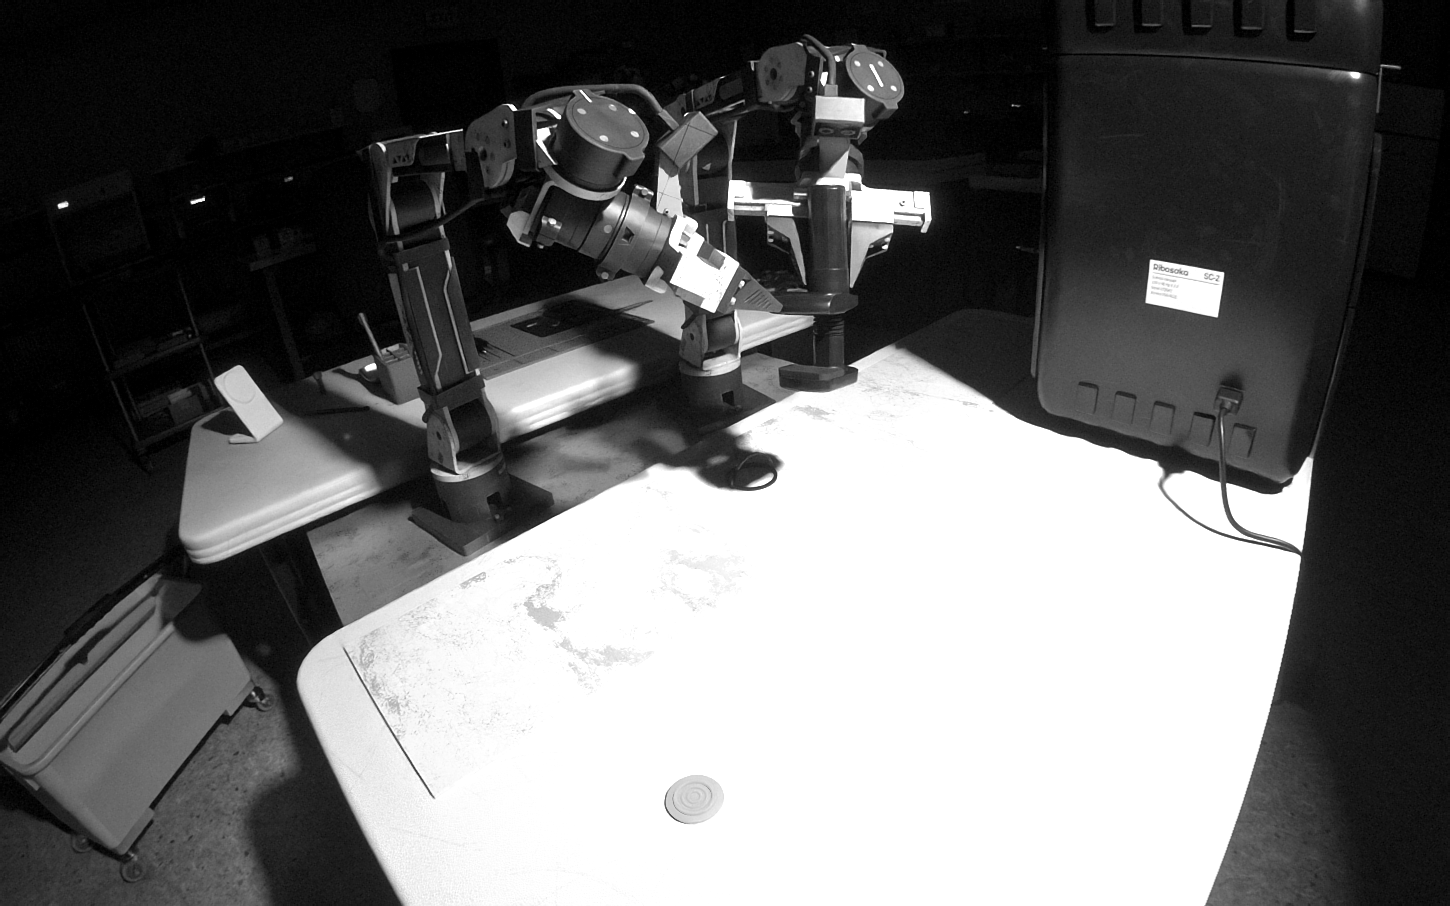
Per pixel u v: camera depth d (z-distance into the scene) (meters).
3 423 3.103
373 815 0.371
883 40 5.899
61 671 0.904
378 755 0.417
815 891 0.315
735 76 0.662
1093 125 0.554
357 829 0.979
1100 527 0.567
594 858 0.345
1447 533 1.240
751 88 0.638
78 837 0.843
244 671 1.171
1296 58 0.392
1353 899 0.623
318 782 1.068
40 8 2.522
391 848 0.349
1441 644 0.958
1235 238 0.499
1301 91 0.401
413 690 0.470
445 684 0.475
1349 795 0.768
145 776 0.884
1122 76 0.512
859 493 0.661
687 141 0.467
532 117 0.416
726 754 0.407
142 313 3.818
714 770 0.396
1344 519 1.388
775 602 0.536
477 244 2.085
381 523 0.845
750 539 0.611
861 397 0.865
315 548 0.802
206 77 3.813
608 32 6.160
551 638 0.515
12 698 0.665
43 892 0.764
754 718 0.431
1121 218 0.574
